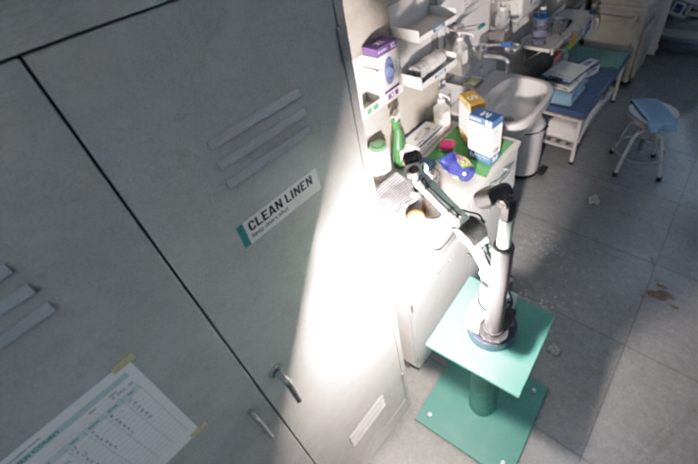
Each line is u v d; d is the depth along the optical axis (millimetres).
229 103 634
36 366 542
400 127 1950
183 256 664
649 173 2903
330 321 1092
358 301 1174
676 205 2649
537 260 2451
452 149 1914
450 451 1753
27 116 444
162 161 582
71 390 593
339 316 1120
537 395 1869
